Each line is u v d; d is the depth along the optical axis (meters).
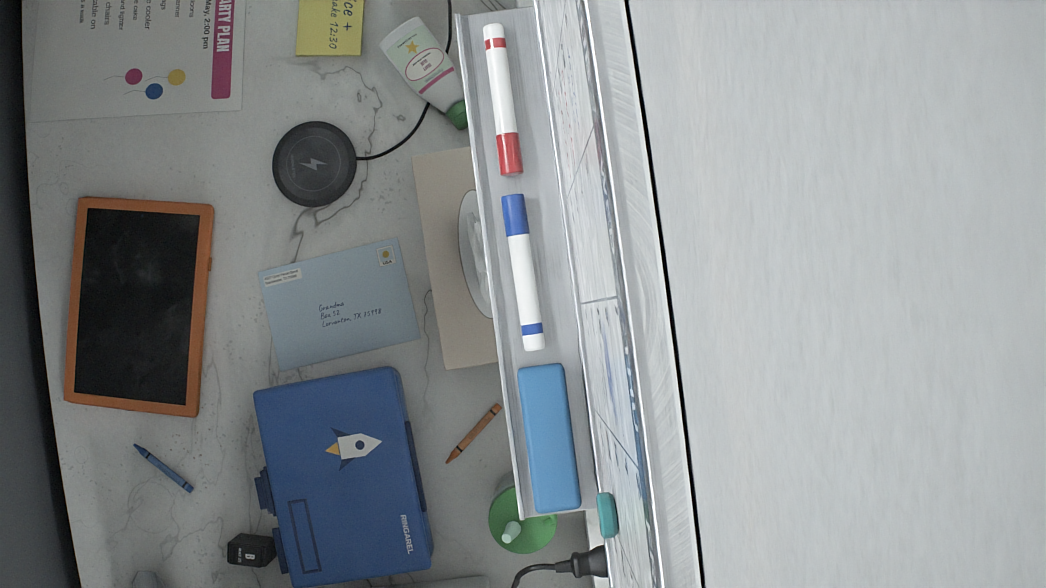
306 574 1.152
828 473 0.213
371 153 1.227
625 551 0.674
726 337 0.312
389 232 1.225
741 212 0.269
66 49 1.229
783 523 0.261
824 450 0.215
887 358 0.169
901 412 0.164
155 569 1.216
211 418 1.220
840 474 0.204
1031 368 0.115
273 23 1.230
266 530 1.217
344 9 1.222
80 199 1.209
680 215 0.369
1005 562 0.127
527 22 0.862
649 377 0.416
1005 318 0.121
